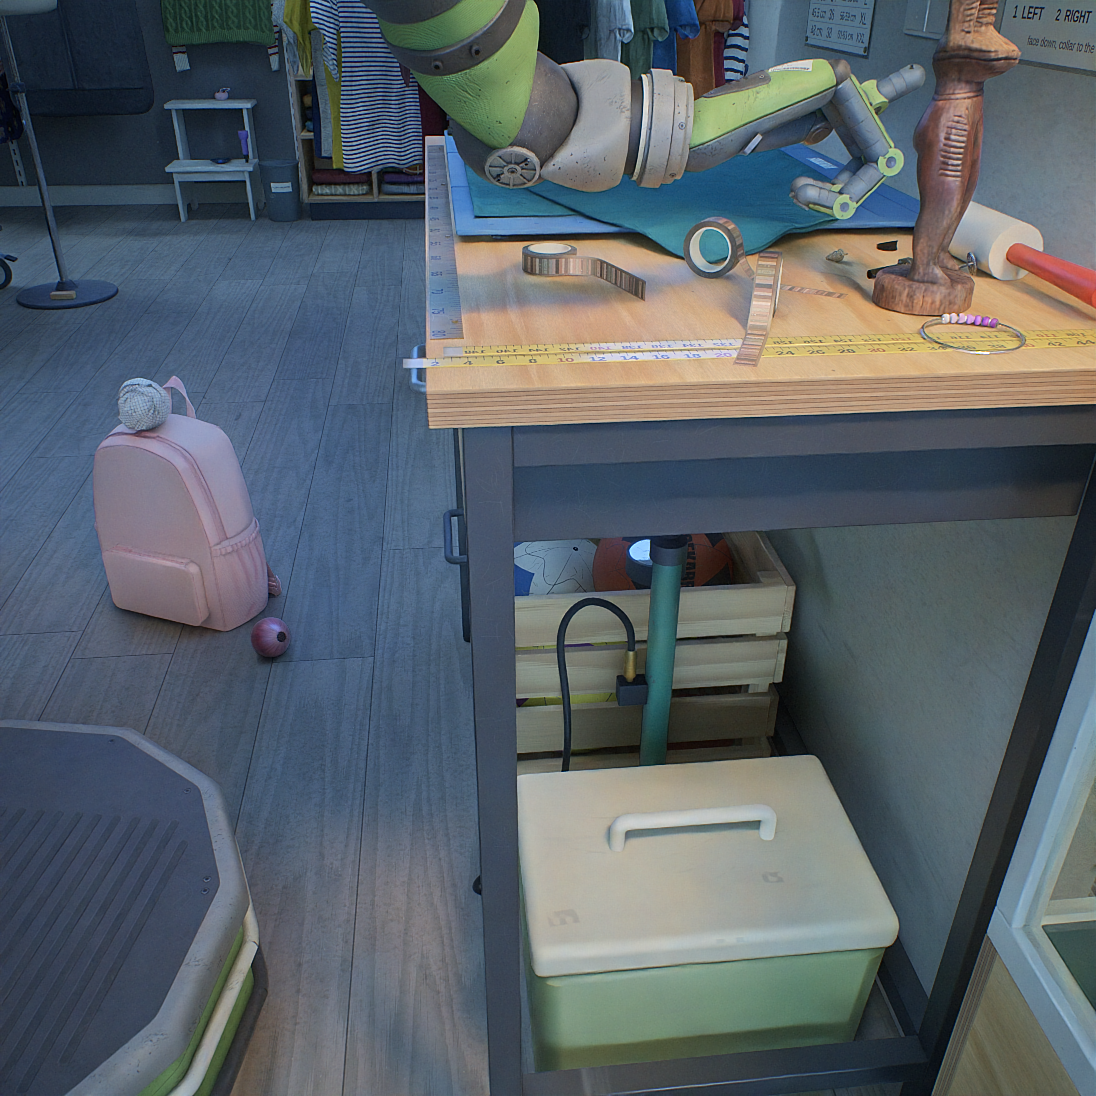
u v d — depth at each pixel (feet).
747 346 2.117
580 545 5.197
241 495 5.977
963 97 2.117
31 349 10.594
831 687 4.369
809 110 1.968
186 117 16.361
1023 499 2.308
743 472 2.195
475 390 1.910
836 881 3.308
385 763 5.133
